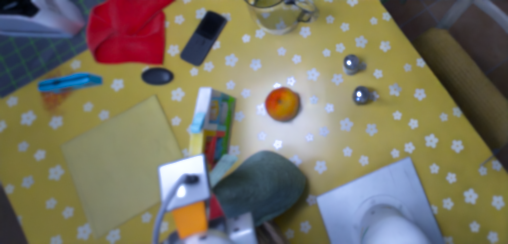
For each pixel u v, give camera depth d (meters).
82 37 1.067
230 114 1.009
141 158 0.993
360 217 0.948
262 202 0.780
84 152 0.996
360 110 1.030
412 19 1.866
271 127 1.017
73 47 1.060
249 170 0.773
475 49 1.834
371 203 0.958
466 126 1.023
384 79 1.049
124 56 1.049
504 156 1.725
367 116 1.026
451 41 1.382
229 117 1.002
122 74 1.045
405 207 0.955
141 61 1.051
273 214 0.860
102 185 0.979
